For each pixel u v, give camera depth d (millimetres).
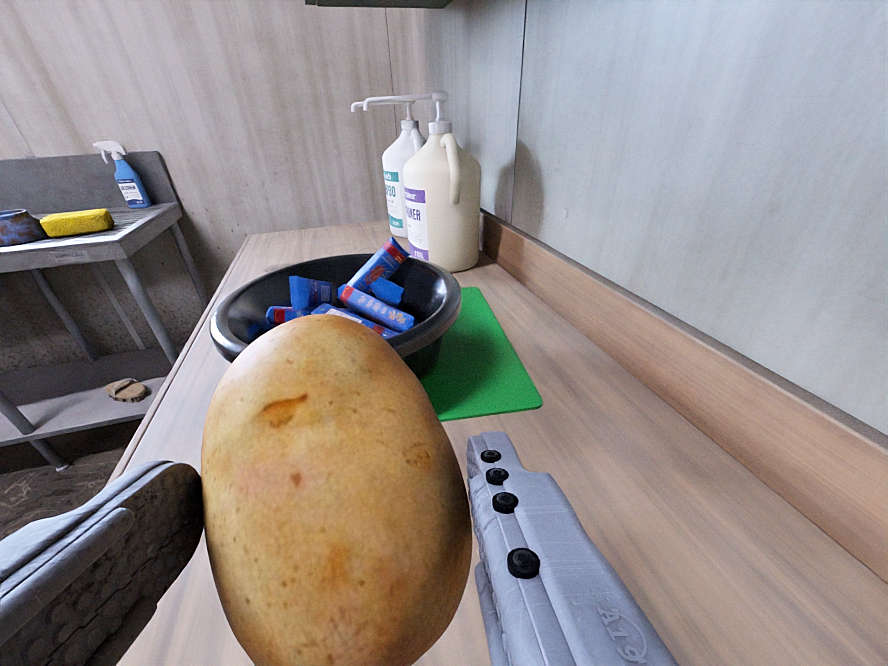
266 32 1386
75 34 1254
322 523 80
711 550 277
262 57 1419
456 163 635
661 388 414
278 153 1595
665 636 233
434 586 84
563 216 566
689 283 380
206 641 241
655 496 316
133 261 1651
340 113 1583
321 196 1731
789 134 276
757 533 286
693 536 286
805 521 293
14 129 1329
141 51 1319
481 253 861
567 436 377
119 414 1425
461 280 730
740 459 339
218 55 1381
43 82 1291
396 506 83
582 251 540
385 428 93
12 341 1680
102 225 1189
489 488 72
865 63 232
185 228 1642
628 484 327
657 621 240
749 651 226
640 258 437
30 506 1336
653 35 368
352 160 1689
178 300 1790
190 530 96
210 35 1348
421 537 84
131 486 81
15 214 1099
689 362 372
